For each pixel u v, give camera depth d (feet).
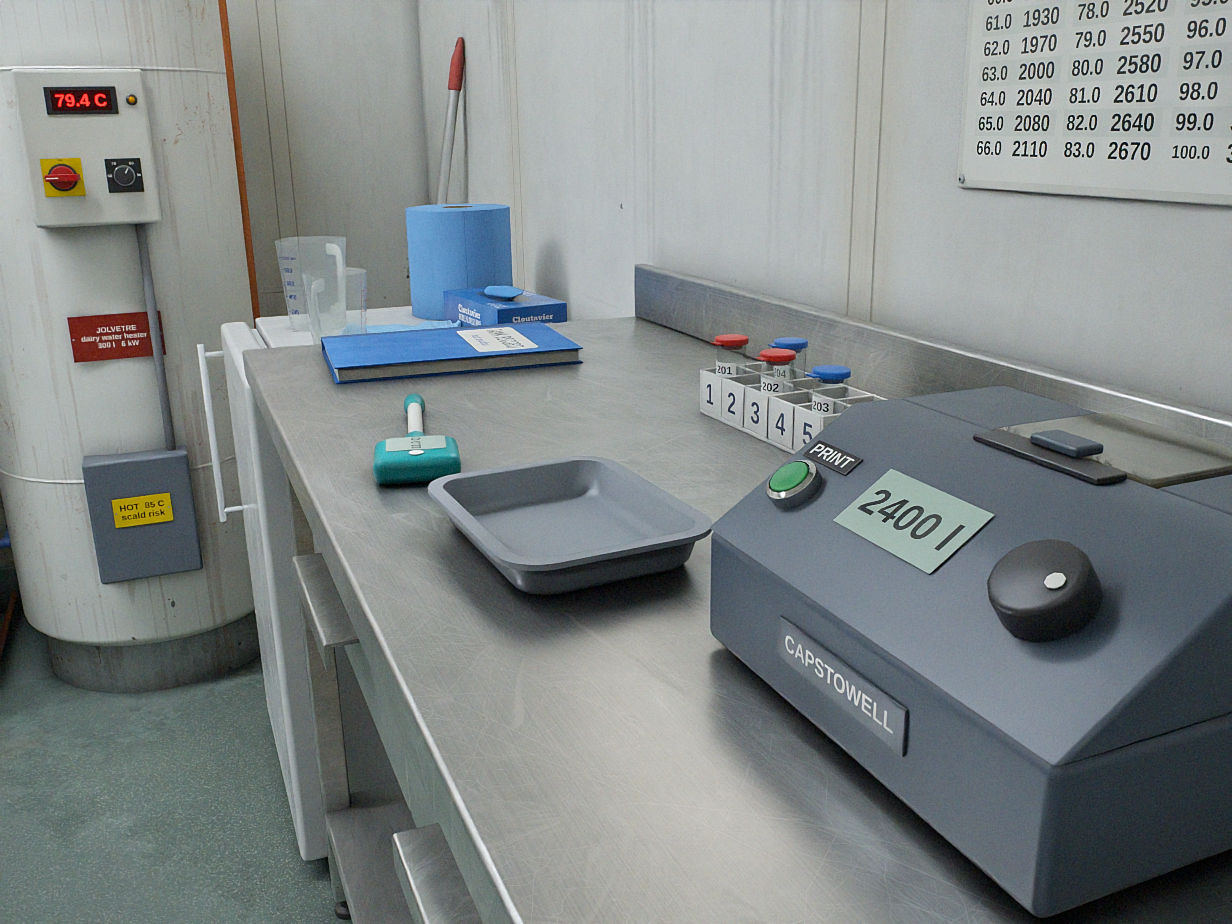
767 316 4.304
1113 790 1.256
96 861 6.041
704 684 1.873
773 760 1.645
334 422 3.594
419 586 2.292
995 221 3.234
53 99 6.397
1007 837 1.302
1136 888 1.354
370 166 9.481
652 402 3.790
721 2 4.548
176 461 7.252
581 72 6.064
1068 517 1.489
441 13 8.582
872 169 3.751
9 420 7.268
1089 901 1.300
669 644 2.019
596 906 1.341
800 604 1.687
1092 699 1.251
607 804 1.544
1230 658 1.276
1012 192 3.155
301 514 4.914
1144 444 1.806
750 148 4.486
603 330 5.145
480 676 1.911
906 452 1.801
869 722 1.539
